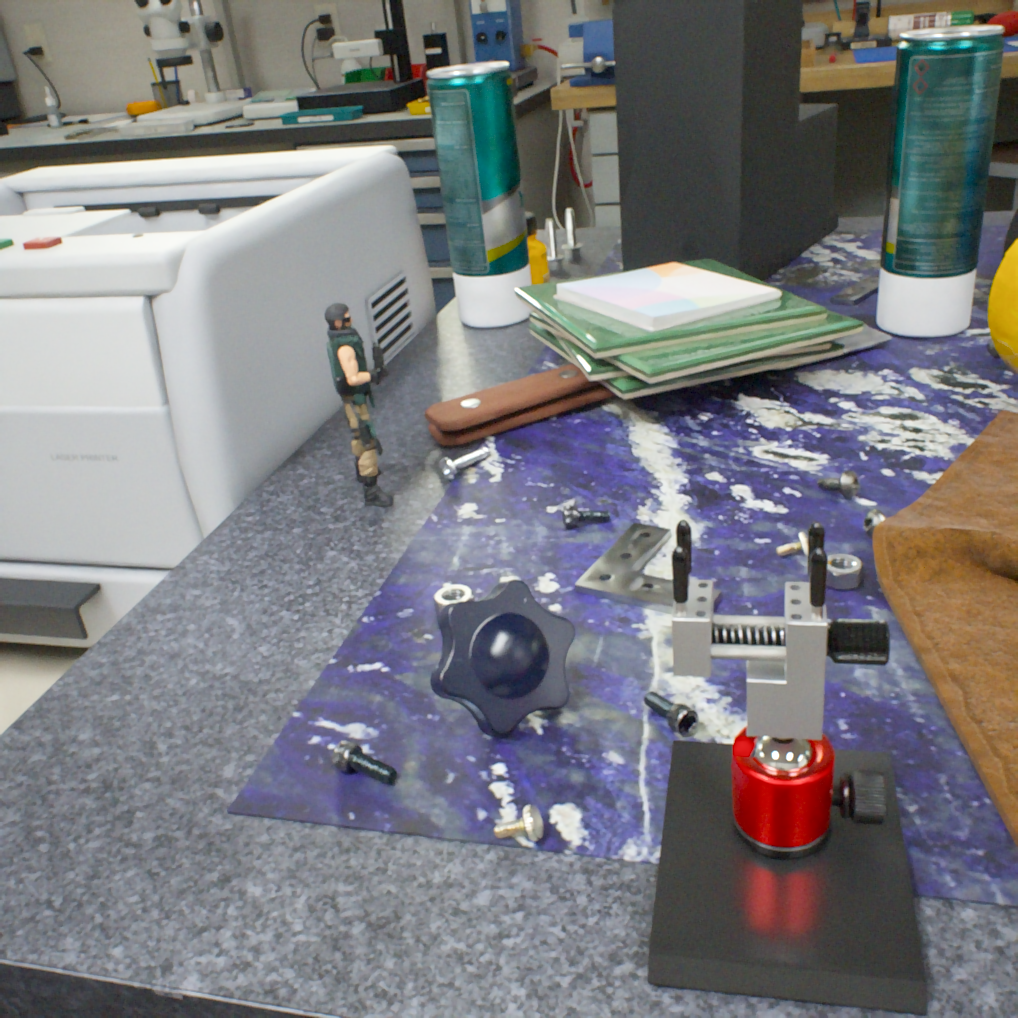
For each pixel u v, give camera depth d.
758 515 0.489
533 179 2.637
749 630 0.274
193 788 0.355
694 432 0.582
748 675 0.273
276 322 0.600
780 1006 0.261
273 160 0.783
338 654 0.418
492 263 0.770
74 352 0.549
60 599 0.600
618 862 0.308
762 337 0.579
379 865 0.316
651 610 0.425
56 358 0.553
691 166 0.776
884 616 0.406
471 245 0.766
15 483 0.597
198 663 0.423
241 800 0.346
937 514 0.464
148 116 2.597
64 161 2.650
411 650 0.415
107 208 0.818
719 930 0.275
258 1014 0.278
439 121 0.732
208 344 0.537
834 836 0.300
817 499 0.497
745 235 0.787
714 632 0.277
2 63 3.217
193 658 0.427
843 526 0.472
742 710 0.363
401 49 2.494
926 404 0.586
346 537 0.510
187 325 0.529
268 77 3.129
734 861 0.295
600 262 0.945
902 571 0.422
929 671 0.367
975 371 0.623
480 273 0.775
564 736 0.360
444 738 0.365
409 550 0.490
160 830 0.338
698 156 0.769
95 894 0.316
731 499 0.506
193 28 2.642
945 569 0.418
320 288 0.652
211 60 2.738
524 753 0.354
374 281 0.733
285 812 0.339
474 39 2.648
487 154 0.734
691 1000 0.265
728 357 0.563
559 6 2.839
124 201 0.814
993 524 0.453
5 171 2.706
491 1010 0.268
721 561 0.454
